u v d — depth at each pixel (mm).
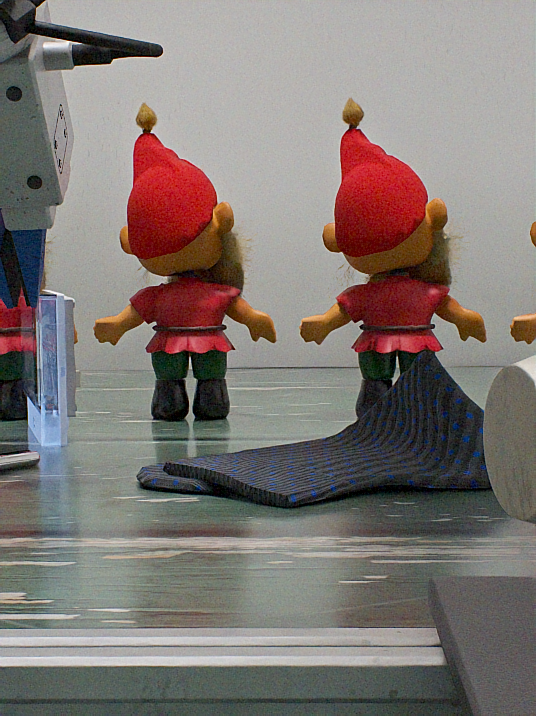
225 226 721
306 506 481
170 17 1050
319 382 943
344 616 335
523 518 142
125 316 734
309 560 397
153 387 921
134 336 1063
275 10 1055
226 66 1058
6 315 735
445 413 531
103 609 345
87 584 371
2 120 536
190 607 346
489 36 1048
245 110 1061
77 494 511
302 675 232
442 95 1047
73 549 415
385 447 549
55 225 1060
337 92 1054
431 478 510
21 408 743
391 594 356
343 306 719
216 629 250
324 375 997
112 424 721
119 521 458
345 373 1012
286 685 232
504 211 1057
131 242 729
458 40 1046
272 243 1069
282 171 1065
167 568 389
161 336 730
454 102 1049
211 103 1058
